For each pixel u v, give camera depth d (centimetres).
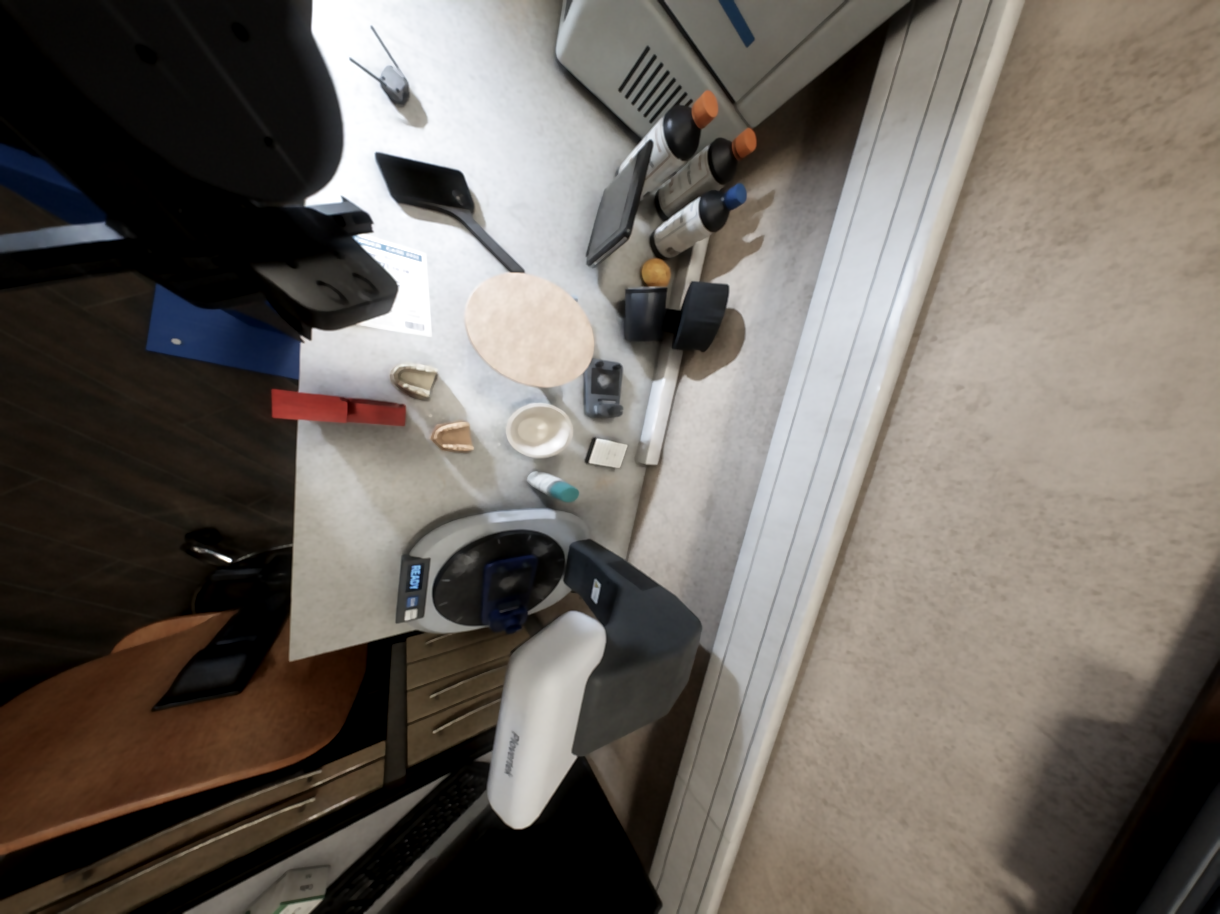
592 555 55.4
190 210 11.9
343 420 31.3
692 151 45.9
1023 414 30.7
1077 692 27.3
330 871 53.9
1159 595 24.7
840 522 39.4
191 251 13.0
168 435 81.1
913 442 37.2
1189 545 23.9
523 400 53.8
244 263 11.0
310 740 37.1
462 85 39.2
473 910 56.5
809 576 40.3
